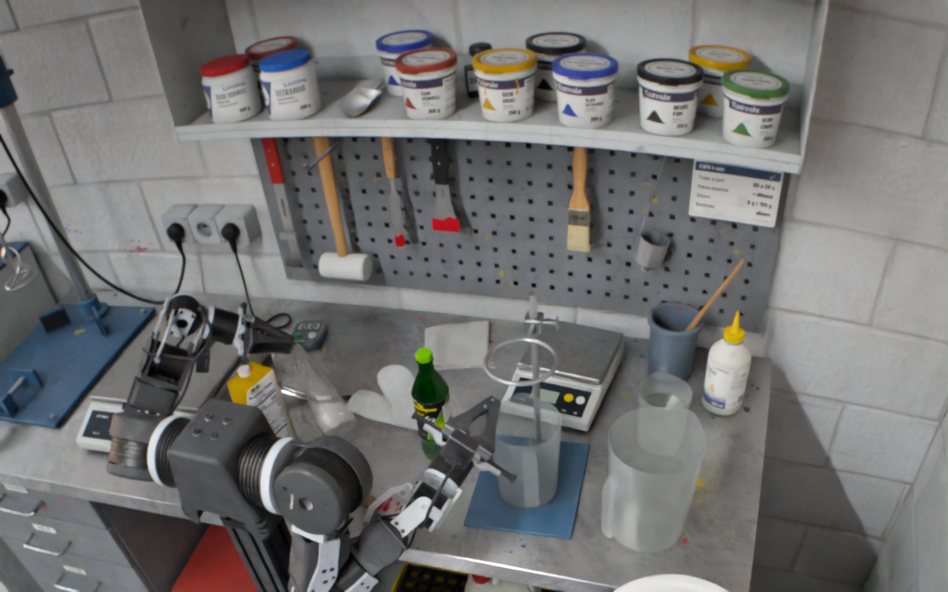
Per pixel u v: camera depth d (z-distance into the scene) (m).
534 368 1.259
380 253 1.583
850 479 1.771
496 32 1.167
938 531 1.482
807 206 1.283
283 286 1.744
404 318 1.668
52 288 1.911
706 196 1.260
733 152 1.026
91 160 1.542
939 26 0.960
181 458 0.972
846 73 1.070
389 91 1.215
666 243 1.379
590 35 1.137
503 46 1.186
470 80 1.155
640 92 1.040
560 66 1.021
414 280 1.621
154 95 1.384
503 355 1.575
